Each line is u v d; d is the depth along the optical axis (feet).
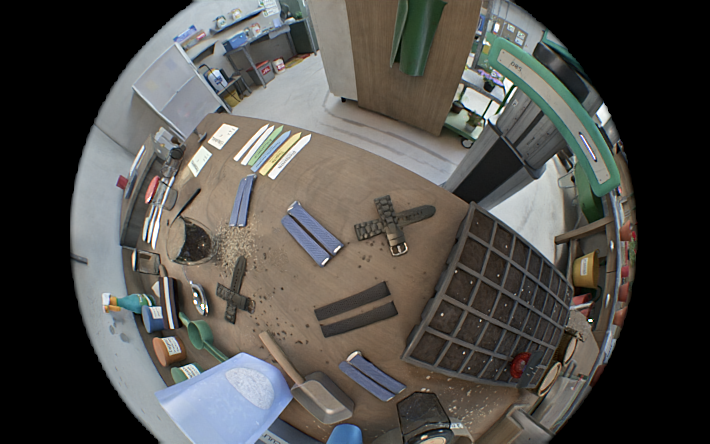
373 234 0.792
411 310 0.711
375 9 1.177
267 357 0.708
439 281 0.702
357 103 4.678
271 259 0.827
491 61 0.426
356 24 1.688
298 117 4.777
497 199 1.893
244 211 0.888
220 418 0.223
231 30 2.310
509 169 1.417
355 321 0.716
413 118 3.805
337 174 0.897
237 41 2.845
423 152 4.007
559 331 0.393
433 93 2.749
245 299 0.759
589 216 1.684
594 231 1.201
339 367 0.667
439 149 3.995
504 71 0.409
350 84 3.744
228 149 1.080
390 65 2.416
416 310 0.708
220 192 0.977
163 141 2.189
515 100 0.814
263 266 0.823
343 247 0.806
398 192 0.841
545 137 0.724
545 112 0.353
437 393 0.580
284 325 0.745
